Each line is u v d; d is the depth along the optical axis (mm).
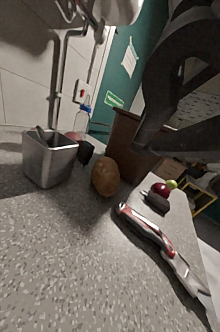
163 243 153
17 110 337
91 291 101
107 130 1199
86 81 467
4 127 317
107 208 195
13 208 138
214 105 1872
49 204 161
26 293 87
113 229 164
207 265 304
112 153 294
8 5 230
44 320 80
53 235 129
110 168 196
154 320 100
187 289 123
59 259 112
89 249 130
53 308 86
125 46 766
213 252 354
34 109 372
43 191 176
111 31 438
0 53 255
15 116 341
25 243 113
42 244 118
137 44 846
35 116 386
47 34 298
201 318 113
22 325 75
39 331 76
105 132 1189
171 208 272
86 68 436
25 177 187
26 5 247
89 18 268
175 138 58
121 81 936
